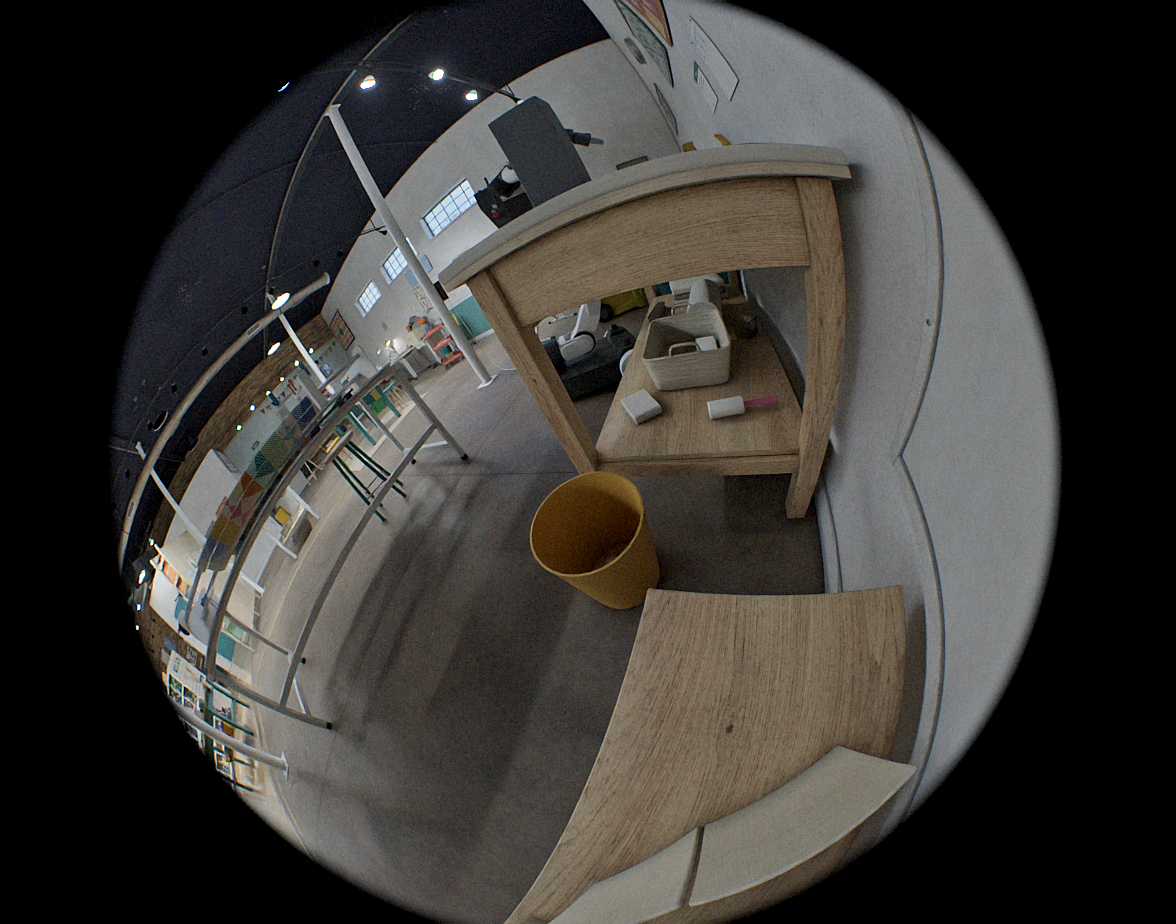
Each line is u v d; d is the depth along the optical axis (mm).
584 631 740
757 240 282
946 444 108
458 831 266
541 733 541
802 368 743
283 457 957
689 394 864
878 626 152
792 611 225
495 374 2872
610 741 204
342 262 4231
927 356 116
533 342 585
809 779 74
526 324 537
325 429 948
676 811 117
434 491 1671
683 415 807
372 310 5474
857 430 400
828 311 297
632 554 539
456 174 2712
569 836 113
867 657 139
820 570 554
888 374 252
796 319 688
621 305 2576
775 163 157
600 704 566
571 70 1085
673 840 86
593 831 116
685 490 946
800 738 124
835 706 127
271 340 4011
